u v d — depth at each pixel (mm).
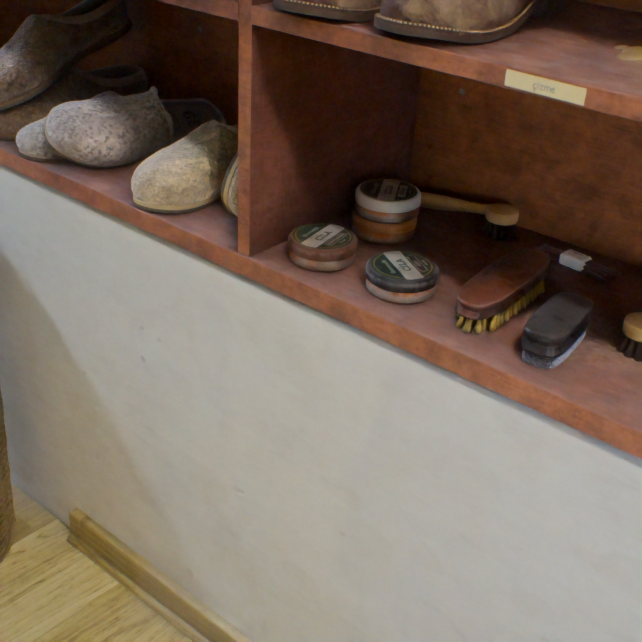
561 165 1087
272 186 1030
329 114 1062
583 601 897
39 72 1314
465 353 886
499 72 759
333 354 1009
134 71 1498
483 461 920
